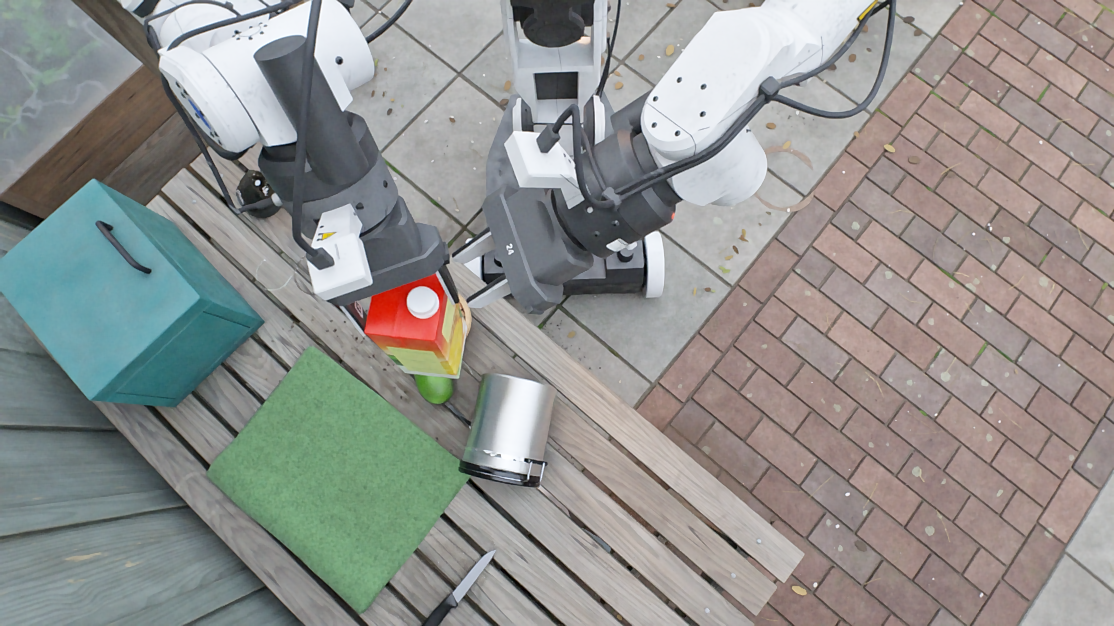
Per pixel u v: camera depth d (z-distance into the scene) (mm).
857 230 1908
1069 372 1800
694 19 2090
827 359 1816
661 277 1692
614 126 493
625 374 1809
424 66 2055
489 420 877
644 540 950
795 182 1947
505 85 2031
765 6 429
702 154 414
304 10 400
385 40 2079
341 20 403
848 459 1749
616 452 982
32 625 616
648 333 1838
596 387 1006
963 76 2035
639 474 974
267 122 394
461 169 1965
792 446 1758
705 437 1766
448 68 2053
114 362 829
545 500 965
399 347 623
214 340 953
